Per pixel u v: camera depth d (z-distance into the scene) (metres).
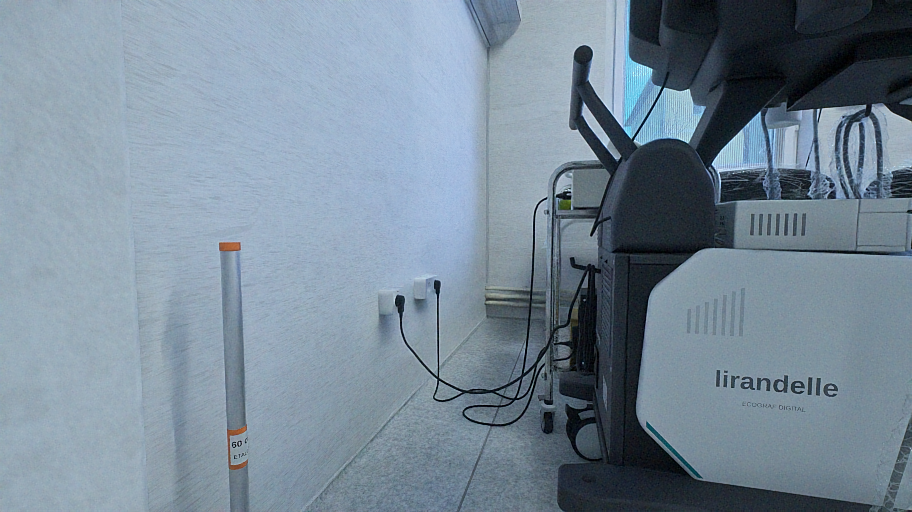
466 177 2.143
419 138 1.469
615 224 0.679
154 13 0.532
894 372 0.563
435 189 1.654
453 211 1.915
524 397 1.454
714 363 0.619
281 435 0.784
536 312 2.633
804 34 0.564
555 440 1.161
